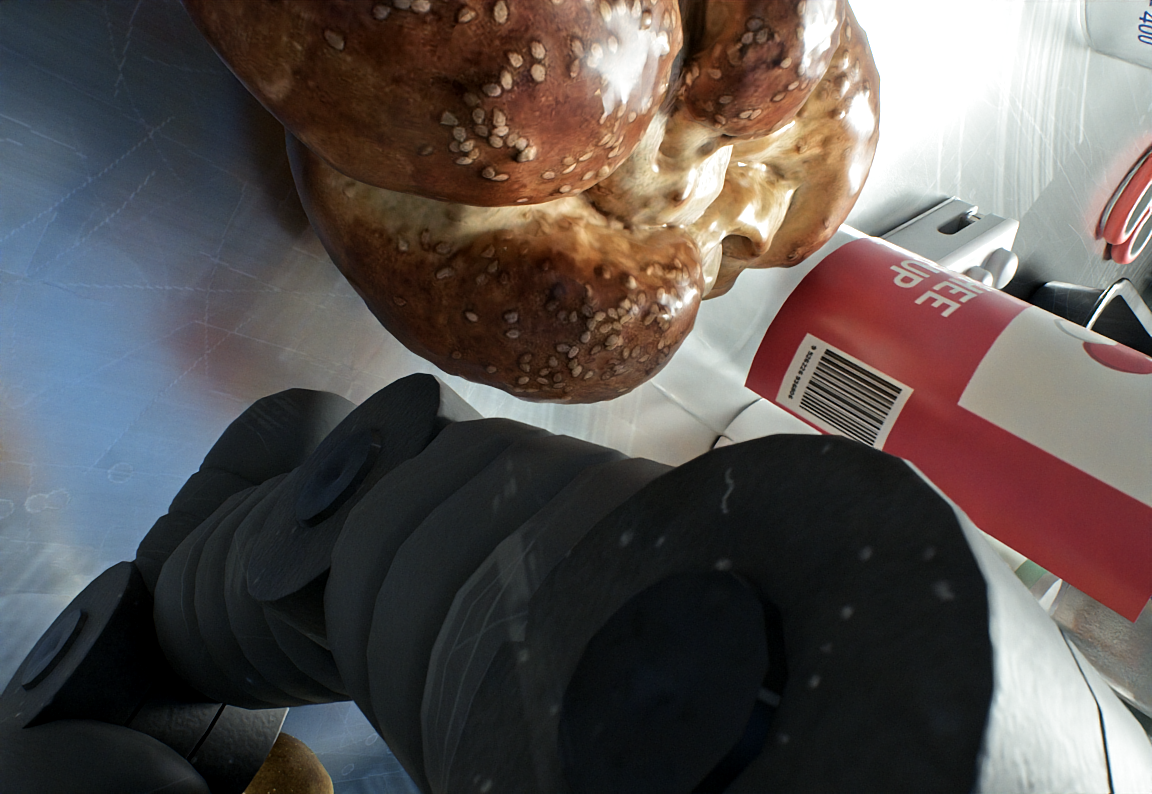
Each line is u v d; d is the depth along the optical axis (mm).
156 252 193
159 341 202
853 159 249
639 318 198
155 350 203
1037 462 228
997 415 236
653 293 200
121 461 210
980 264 395
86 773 64
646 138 191
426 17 136
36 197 173
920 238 390
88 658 67
